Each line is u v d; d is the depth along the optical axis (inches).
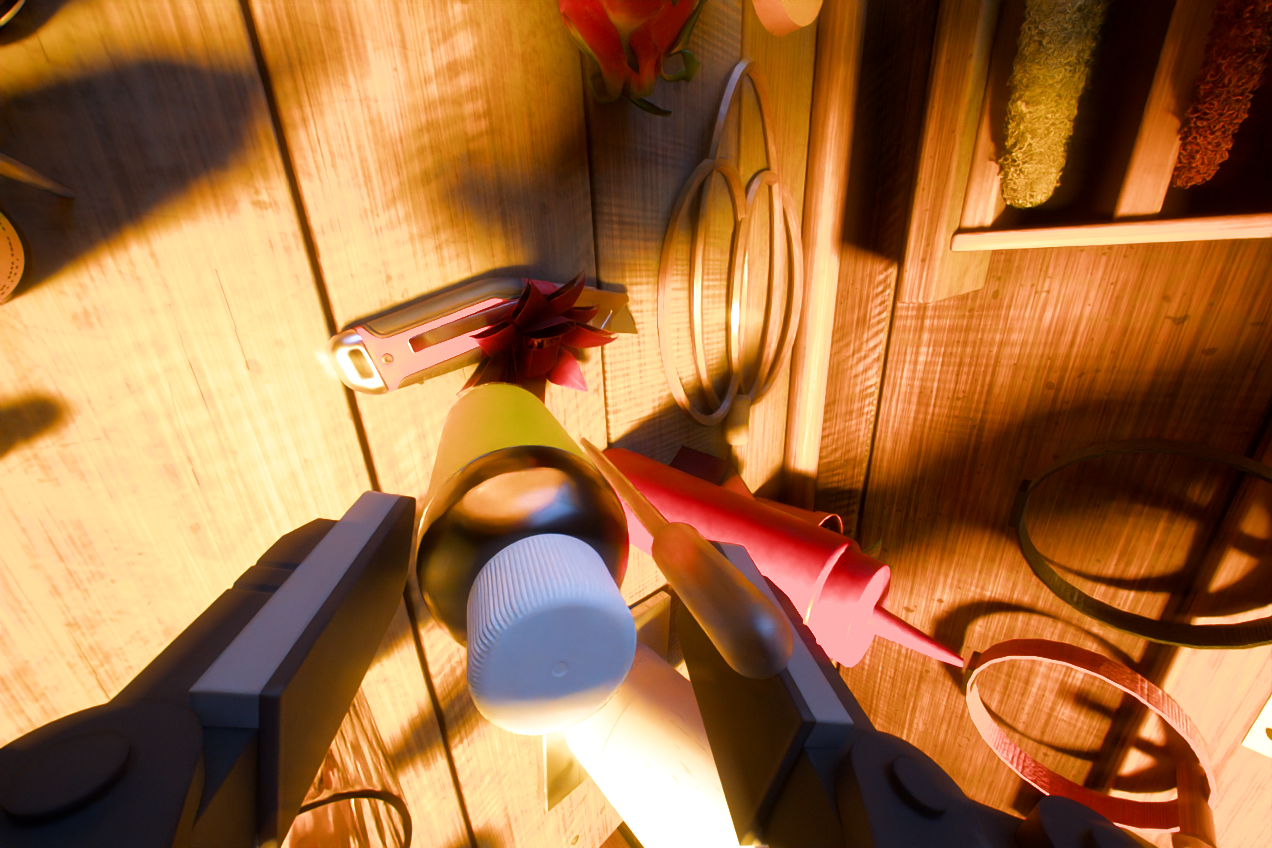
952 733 18.50
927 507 16.91
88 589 5.93
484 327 7.98
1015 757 15.47
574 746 12.28
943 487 16.32
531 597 2.09
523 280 8.44
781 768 2.01
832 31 13.44
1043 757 16.19
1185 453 10.49
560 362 9.08
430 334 7.37
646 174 10.75
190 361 6.11
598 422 11.44
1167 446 10.89
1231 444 11.18
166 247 5.73
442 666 9.89
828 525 17.05
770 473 18.63
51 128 4.95
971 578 16.41
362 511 2.45
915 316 15.58
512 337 8.07
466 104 7.72
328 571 2.00
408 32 6.94
